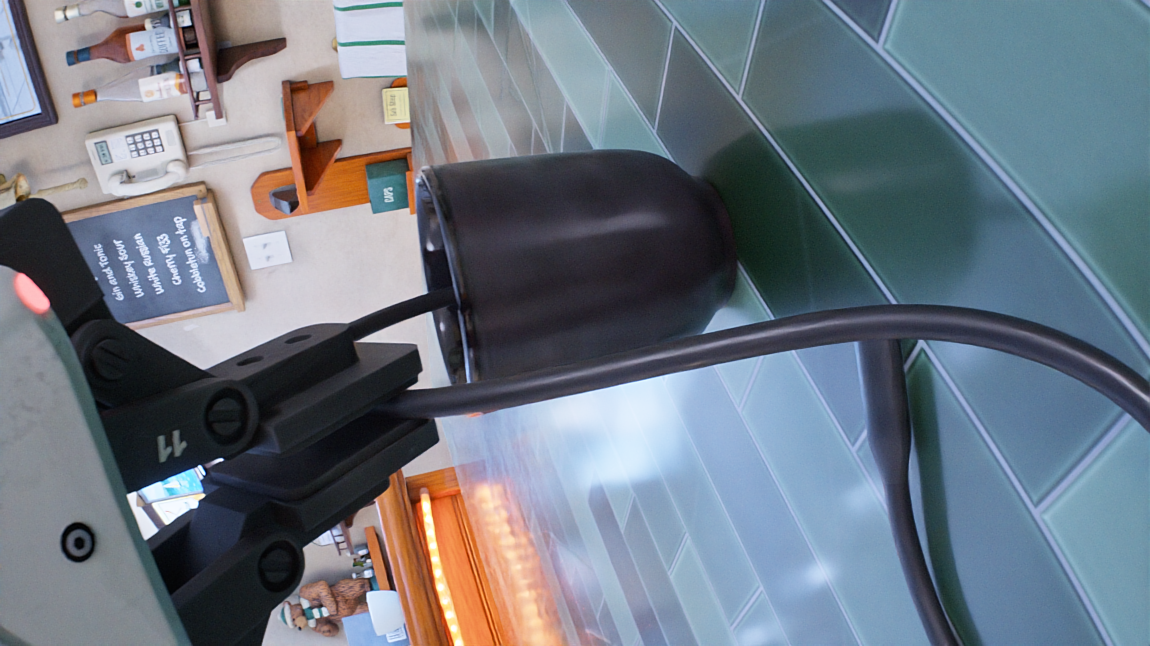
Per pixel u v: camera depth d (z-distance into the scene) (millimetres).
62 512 84
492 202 211
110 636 87
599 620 518
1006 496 148
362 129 1918
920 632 182
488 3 480
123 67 1559
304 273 2193
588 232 214
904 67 154
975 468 156
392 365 151
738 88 221
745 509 270
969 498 159
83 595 85
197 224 1930
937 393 165
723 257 237
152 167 1732
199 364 2304
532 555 726
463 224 206
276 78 1732
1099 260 117
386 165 1972
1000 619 152
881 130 166
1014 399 142
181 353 2244
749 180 226
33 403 82
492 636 1253
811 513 227
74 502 85
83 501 86
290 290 2220
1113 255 114
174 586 131
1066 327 127
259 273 2135
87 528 86
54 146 1618
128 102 1624
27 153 1597
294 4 1616
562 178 221
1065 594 133
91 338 106
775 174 212
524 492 695
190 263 2010
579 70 346
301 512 131
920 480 175
